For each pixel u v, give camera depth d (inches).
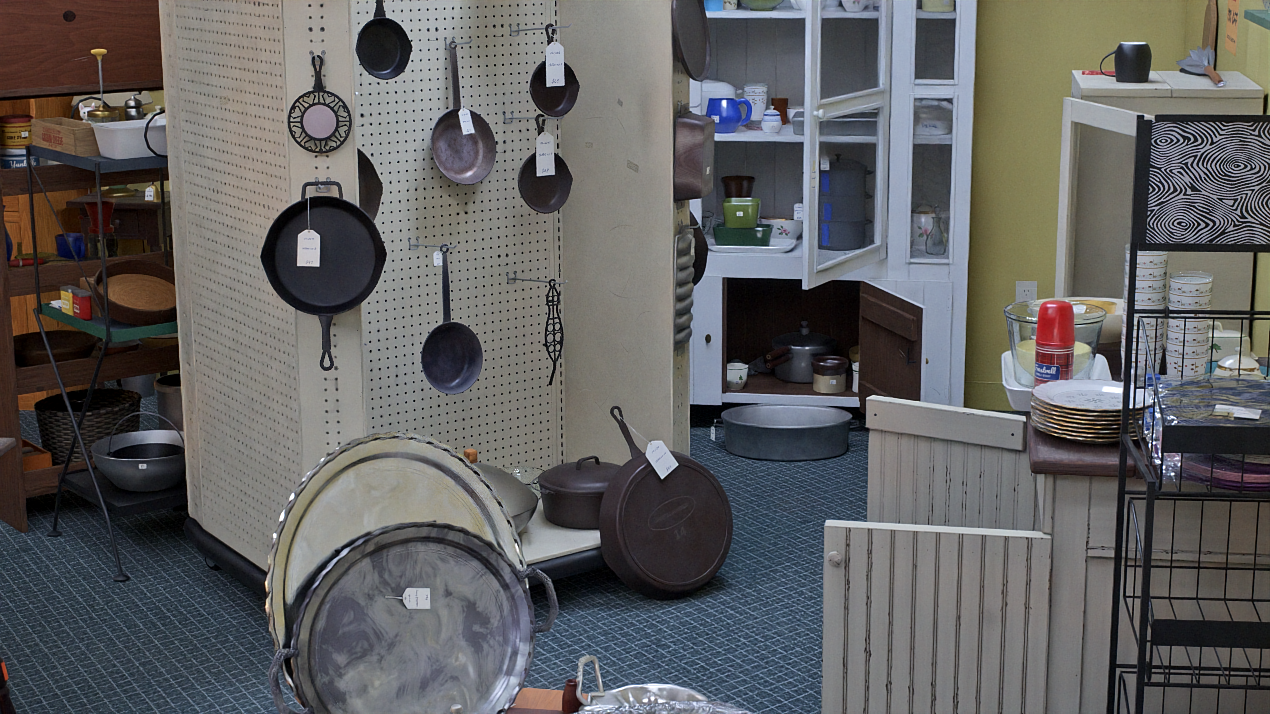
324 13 172.56
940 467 178.41
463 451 213.33
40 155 211.74
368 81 198.42
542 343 217.28
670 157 197.19
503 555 112.51
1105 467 138.44
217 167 189.01
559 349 209.20
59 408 236.28
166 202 275.95
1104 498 140.35
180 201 199.36
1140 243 132.41
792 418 259.58
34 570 211.82
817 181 234.15
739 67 268.95
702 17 200.98
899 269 255.74
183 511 231.78
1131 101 187.65
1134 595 133.91
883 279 256.12
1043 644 142.84
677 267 200.26
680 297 201.21
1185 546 140.13
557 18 211.01
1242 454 124.04
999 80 264.54
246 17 178.61
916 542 143.12
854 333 274.38
